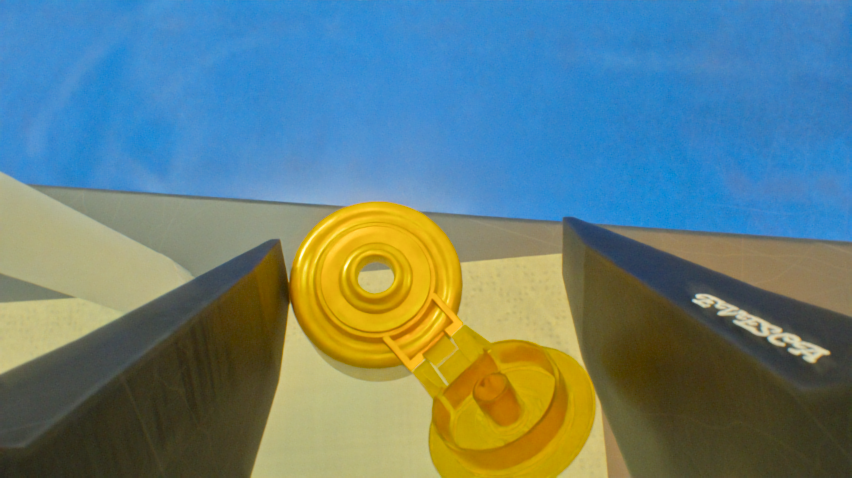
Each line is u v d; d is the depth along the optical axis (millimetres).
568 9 1223
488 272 232
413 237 103
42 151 1250
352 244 102
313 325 99
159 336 66
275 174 1191
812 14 1173
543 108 1175
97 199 256
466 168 1158
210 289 80
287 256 242
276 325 95
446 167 1162
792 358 52
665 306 66
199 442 72
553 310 226
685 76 1165
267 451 223
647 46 1188
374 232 103
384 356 98
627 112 1157
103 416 56
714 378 59
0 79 1304
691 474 66
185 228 249
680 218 1097
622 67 1181
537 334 225
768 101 1137
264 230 245
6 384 58
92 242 177
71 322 242
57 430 51
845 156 1098
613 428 86
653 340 70
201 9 1303
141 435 62
